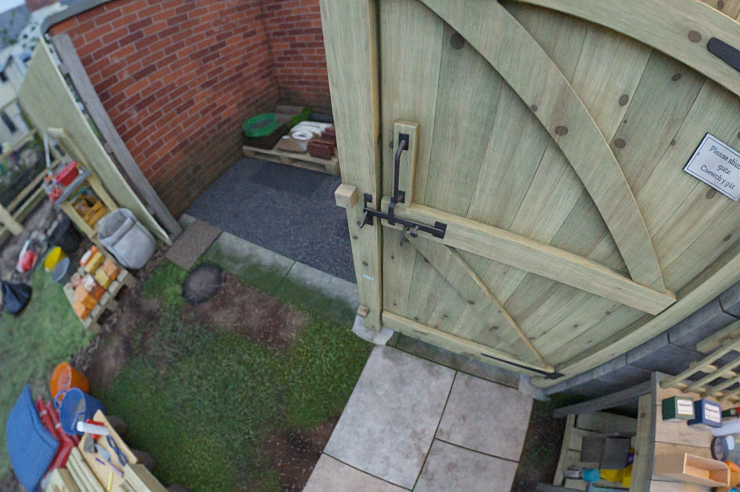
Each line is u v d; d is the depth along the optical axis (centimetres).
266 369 142.8
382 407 129.2
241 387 135.5
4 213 213.8
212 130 230.5
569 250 59.2
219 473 103.6
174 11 138.8
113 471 79.5
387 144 61.1
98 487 69.0
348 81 49.3
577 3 22.8
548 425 113.5
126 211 175.8
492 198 59.6
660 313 53.4
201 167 234.3
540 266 64.3
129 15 109.4
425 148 57.6
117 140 131.5
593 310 69.9
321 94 277.9
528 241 62.2
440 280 93.7
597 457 74.6
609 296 59.3
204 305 168.9
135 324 157.6
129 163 146.2
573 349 90.6
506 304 87.7
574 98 33.9
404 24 38.8
